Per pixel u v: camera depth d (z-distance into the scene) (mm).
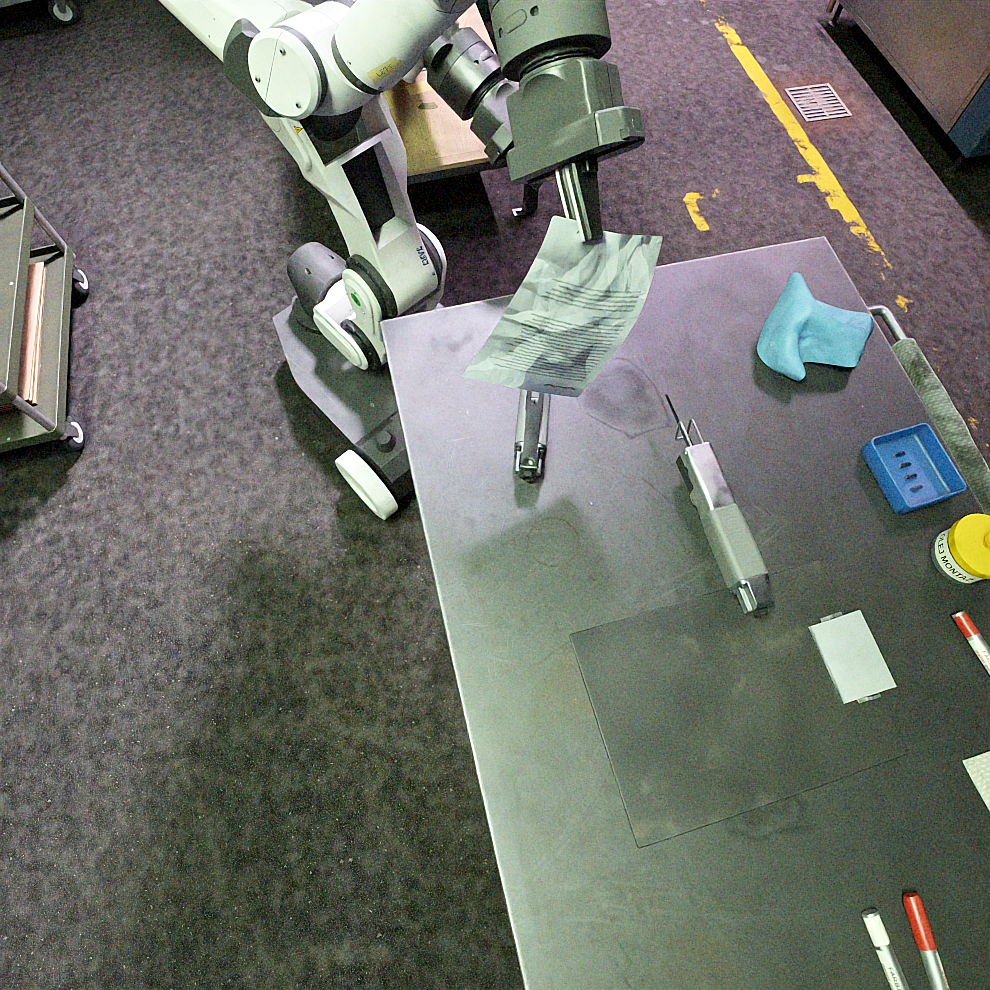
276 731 1467
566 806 640
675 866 617
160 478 1723
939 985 557
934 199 2113
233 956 1288
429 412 820
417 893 1335
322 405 1611
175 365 1867
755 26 2497
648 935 594
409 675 1515
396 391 833
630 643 700
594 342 633
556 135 468
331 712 1483
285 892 1336
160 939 1300
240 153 2220
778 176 2152
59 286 1802
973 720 665
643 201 2105
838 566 735
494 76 780
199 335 1908
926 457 786
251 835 1380
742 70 2382
